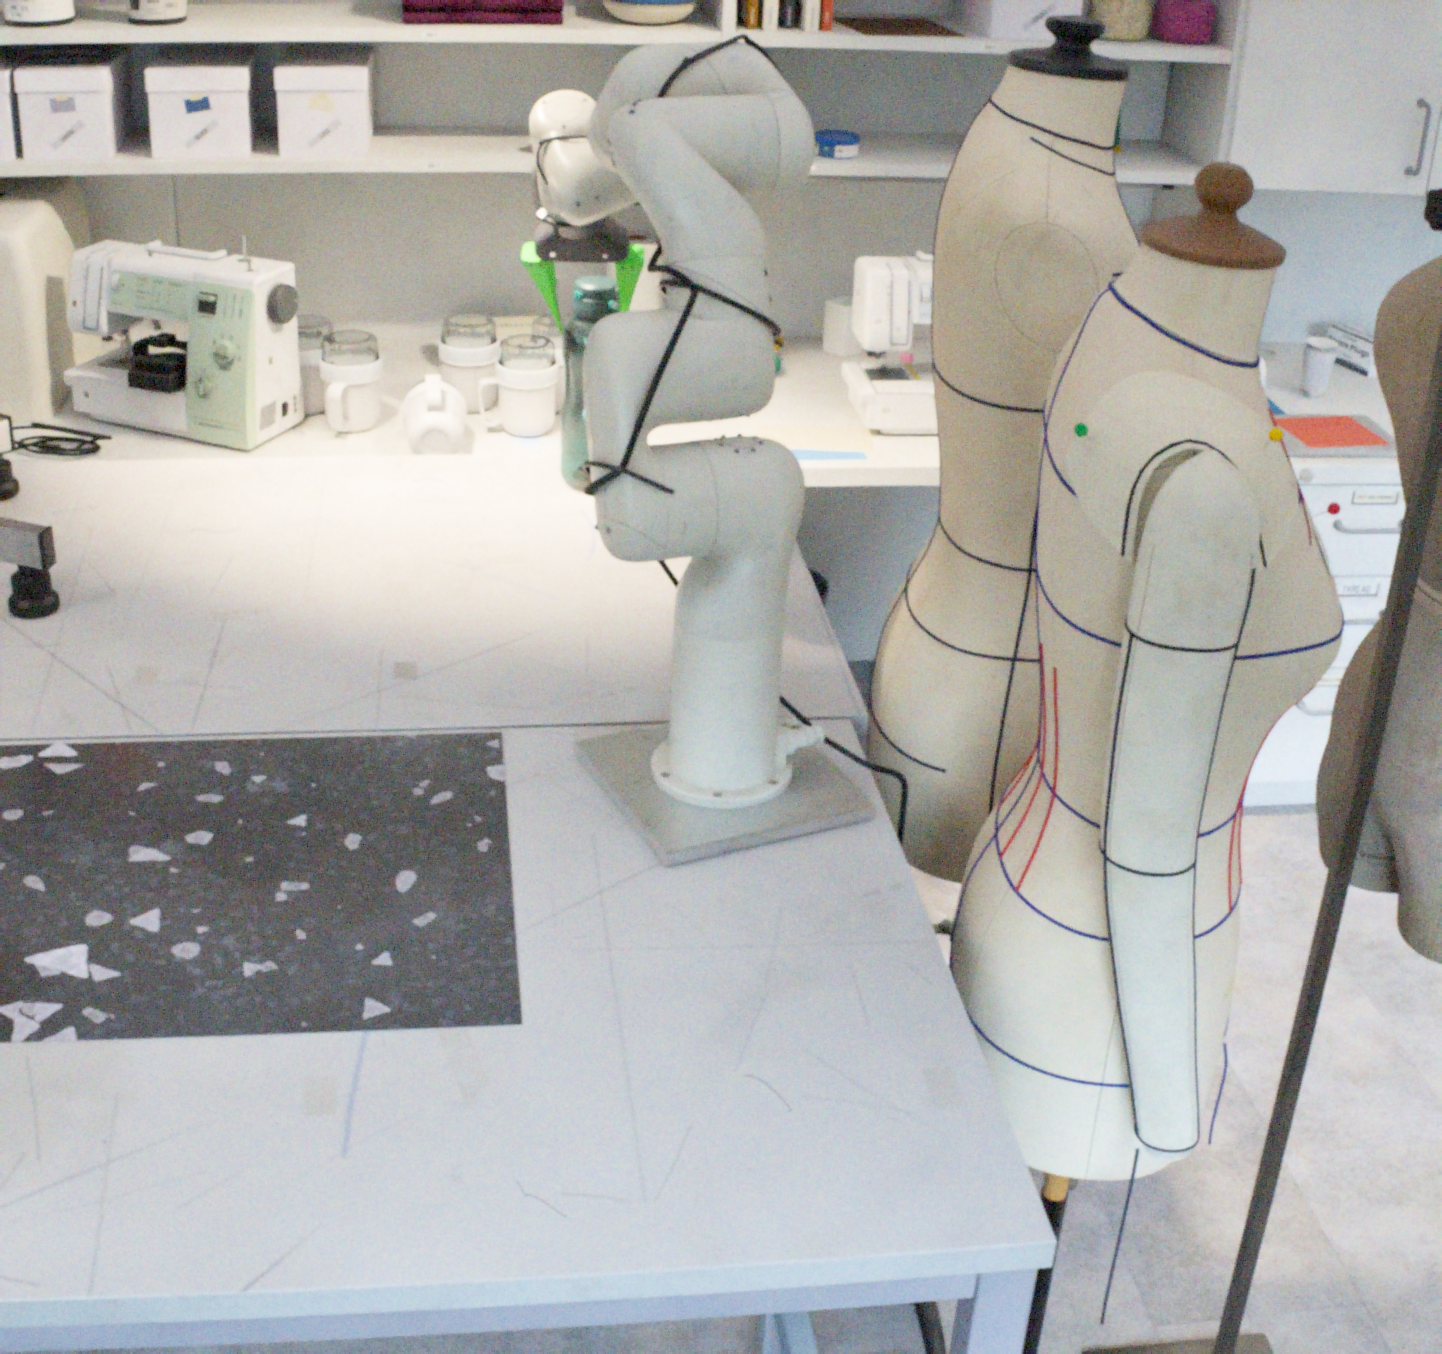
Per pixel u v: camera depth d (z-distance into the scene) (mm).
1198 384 1314
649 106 1527
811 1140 1279
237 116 3139
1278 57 3279
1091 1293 2487
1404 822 1845
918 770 1907
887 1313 2445
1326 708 3480
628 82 1616
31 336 3092
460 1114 1287
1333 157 3380
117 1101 1279
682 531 1505
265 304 3006
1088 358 1375
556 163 1875
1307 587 1362
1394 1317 2456
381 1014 1378
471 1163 1244
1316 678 1416
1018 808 1595
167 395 3074
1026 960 1522
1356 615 3394
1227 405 1311
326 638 1916
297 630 1930
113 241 3142
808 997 1422
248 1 3300
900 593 2007
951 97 3551
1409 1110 2841
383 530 2164
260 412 3062
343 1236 1177
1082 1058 1516
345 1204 1203
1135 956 1402
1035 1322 1864
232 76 3104
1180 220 1362
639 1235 1192
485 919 1491
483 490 2283
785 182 1574
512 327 3508
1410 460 1798
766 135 1546
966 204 1702
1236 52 3286
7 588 1990
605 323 1493
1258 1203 2113
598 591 2042
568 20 3220
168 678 1826
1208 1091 1600
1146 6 3289
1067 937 1500
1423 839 1829
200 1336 1156
